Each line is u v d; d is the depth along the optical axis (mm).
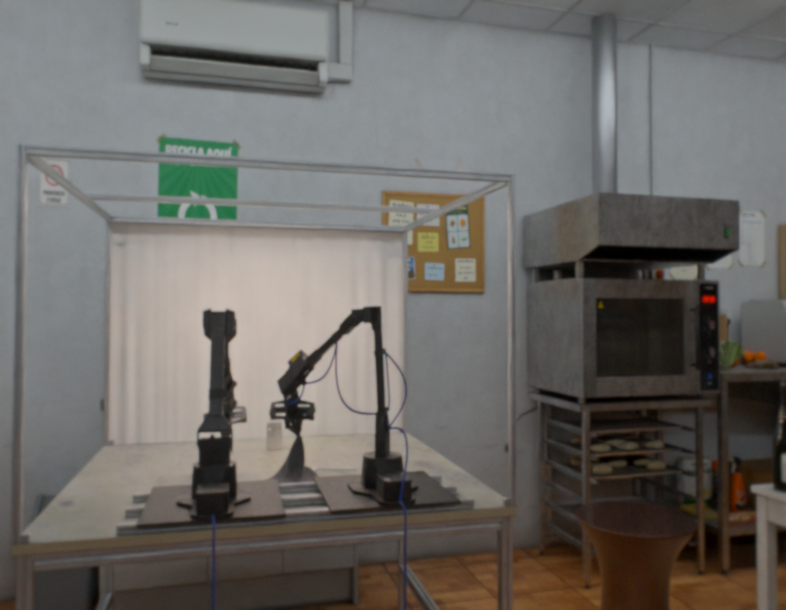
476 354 4034
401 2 3825
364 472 1999
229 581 3197
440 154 3998
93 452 3454
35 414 3385
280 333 3051
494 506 1956
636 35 4259
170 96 3591
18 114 3392
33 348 3389
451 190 4012
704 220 3466
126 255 2886
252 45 3487
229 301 2993
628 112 4352
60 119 3444
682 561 3886
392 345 3182
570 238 3561
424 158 3970
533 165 4161
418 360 3935
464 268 4010
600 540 2736
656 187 4398
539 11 3935
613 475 3681
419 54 3975
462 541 3986
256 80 3617
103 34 3508
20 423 1633
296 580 3282
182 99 3608
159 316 2917
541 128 4181
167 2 3378
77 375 3441
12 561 3344
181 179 3597
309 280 3089
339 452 2712
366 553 3828
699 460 3694
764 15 3982
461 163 4033
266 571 3181
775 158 4663
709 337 3637
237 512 1782
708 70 4527
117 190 3511
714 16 3997
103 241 3487
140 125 3548
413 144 3954
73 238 3449
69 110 3456
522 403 4109
